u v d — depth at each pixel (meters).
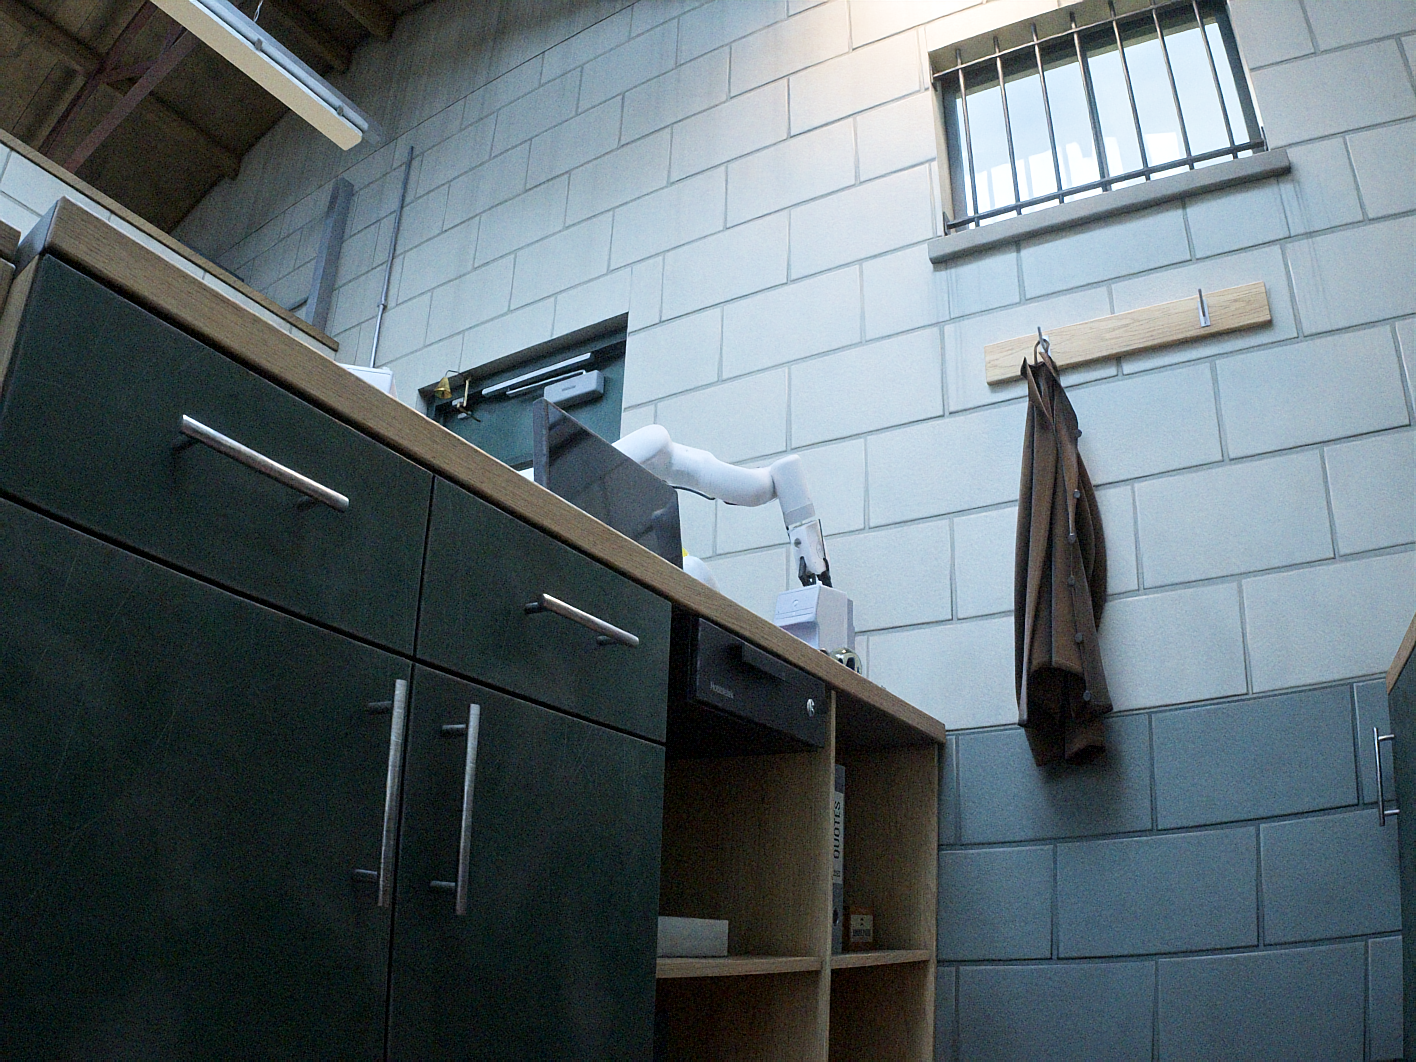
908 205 2.646
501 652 1.008
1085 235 2.327
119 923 0.609
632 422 2.986
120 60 4.540
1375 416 1.822
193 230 5.442
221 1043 0.662
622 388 3.206
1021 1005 1.938
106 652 0.636
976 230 2.471
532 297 3.405
